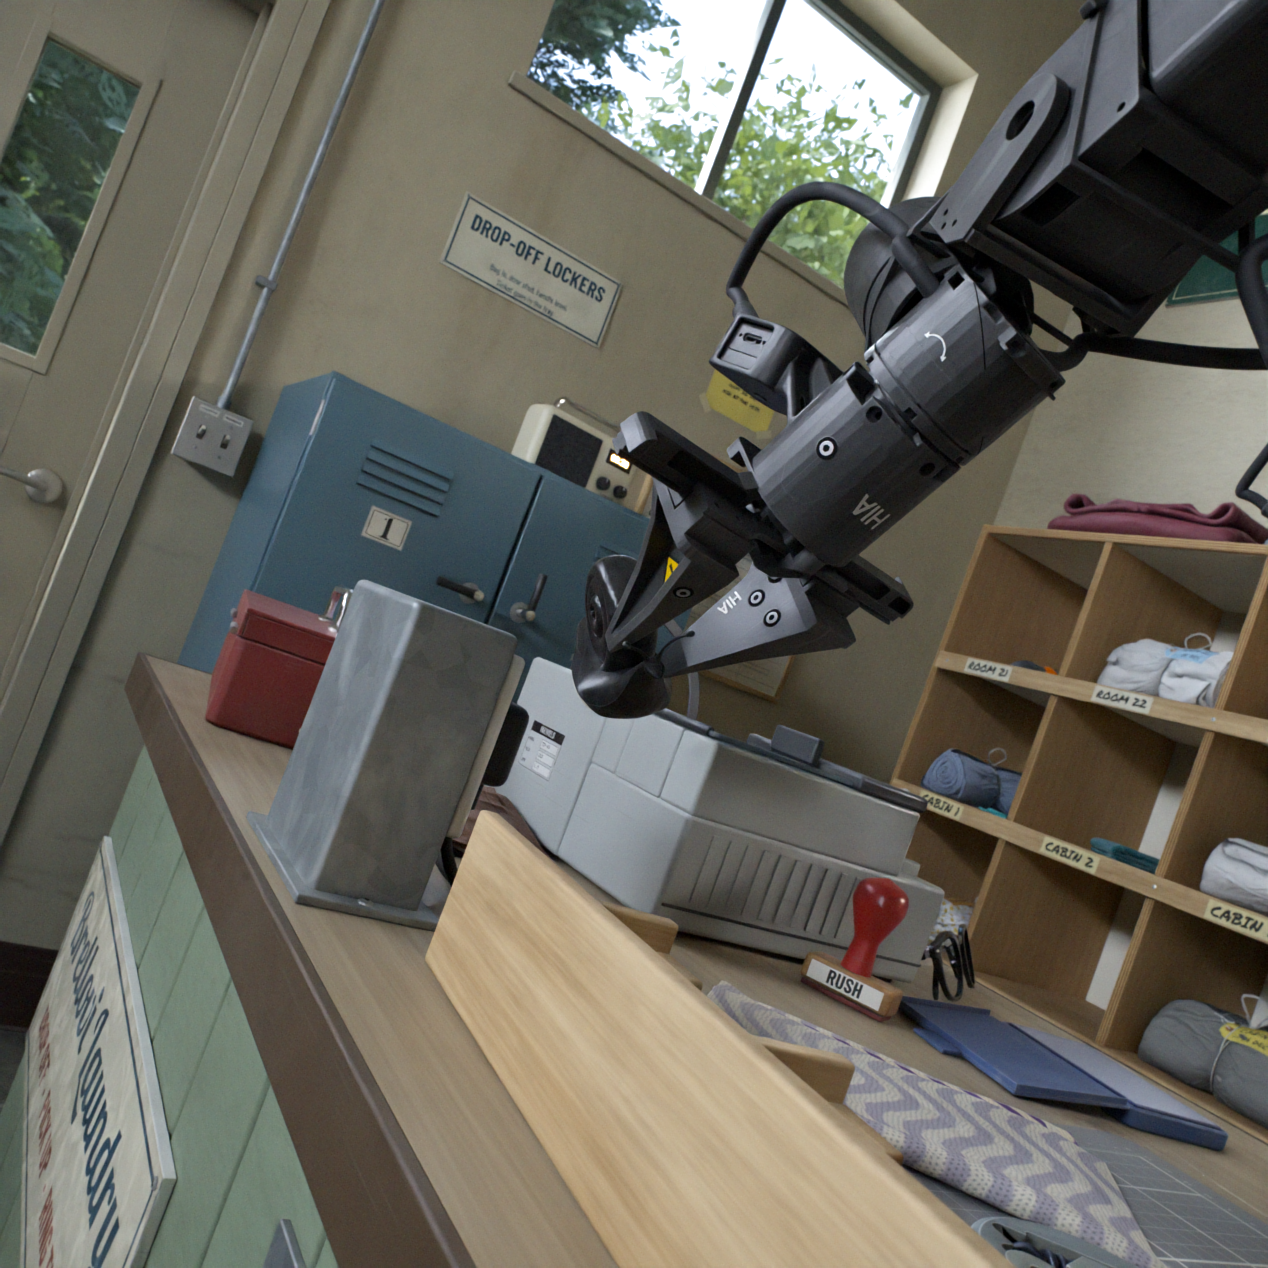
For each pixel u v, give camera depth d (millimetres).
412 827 454
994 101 2895
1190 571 2229
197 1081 506
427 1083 310
